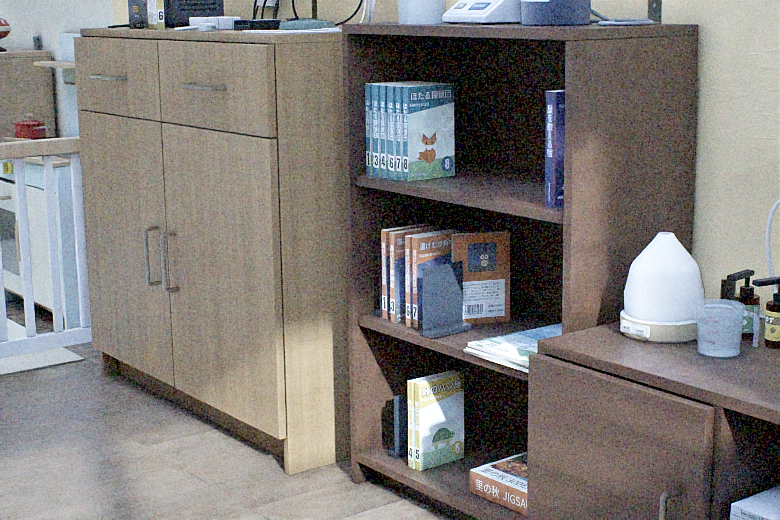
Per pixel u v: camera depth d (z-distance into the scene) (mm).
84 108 3221
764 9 2056
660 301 1964
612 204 2088
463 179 2446
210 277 2807
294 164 2580
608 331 2047
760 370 1827
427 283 2399
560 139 2107
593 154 2044
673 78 2129
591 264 2080
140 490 2618
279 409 2652
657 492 1814
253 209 2622
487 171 2547
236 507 2526
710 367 1846
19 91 4287
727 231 2176
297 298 2634
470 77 2615
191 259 2867
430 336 2397
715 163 2177
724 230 2181
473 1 2304
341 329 2713
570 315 2069
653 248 1992
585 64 2003
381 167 2486
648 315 1978
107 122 3123
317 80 2582
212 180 2743
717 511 1757
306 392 2684
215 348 2833
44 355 3586
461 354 2324
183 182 2849
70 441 2911
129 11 3234
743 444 1768
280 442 2791
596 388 1885
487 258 2479
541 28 2033
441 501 2412
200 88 2656
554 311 2509
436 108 2444
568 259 2054
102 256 3252
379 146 2479
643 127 2104
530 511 2040
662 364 1864
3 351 3331
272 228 2574
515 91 2514
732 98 2130
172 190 2896
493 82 2561
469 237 2462
